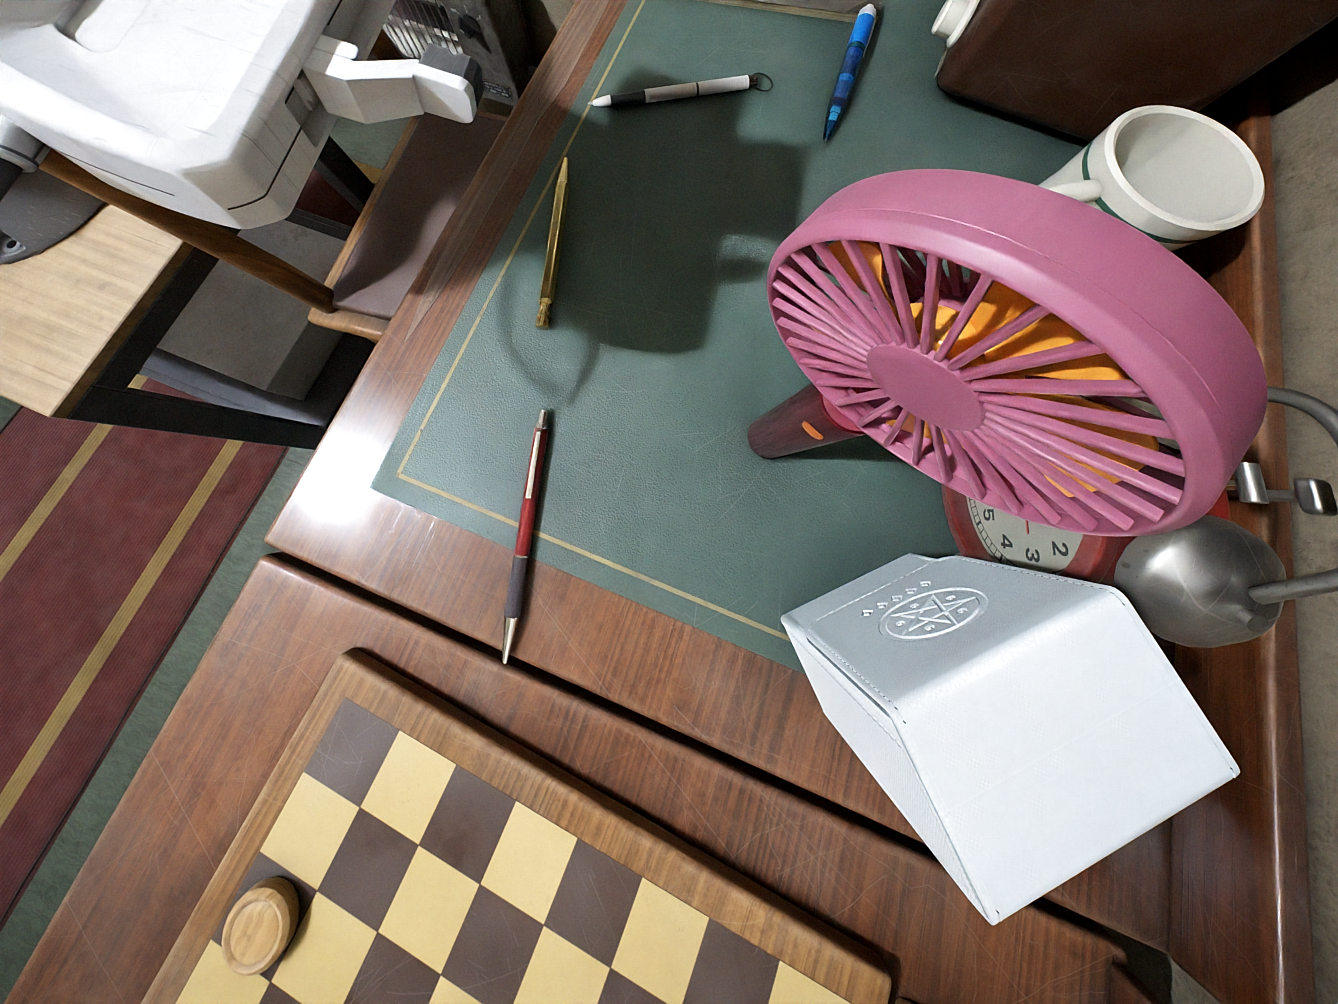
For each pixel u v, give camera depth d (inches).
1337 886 7.69
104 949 9.00
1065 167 11.90
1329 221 10.90
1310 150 11.79
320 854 8.99
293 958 8.53
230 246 20.00
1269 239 11.68
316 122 6.63
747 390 12.31
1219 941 8.29
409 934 8.63
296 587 10.94
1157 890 9.18
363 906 8.75
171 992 8.41
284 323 34.20
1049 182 12.35
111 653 36.21
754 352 12.64
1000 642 6.06
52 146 5.34
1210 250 12.71
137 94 5.07
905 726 5.64
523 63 35.70
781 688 10.26
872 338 4.76
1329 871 7.82
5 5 4.89
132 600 37.35
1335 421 5.46
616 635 10.60
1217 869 8.61
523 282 13.32
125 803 9.70
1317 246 10.96
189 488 40.01
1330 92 11.81
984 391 4.08
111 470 40.51
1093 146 10.97
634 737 10.00
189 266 22.31
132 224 21.89
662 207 14.07
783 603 10.75
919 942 8.97
